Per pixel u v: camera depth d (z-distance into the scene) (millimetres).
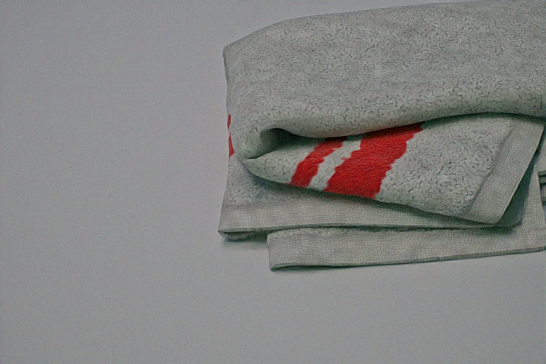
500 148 411
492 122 422
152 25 556
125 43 545
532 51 447
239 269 409
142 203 446
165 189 451
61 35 558
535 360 359
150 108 498
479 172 403
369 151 414
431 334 373
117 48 542
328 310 387
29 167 473
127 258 420
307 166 409
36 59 543
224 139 474
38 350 388
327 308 388
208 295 400
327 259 401
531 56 444
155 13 565
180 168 461
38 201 454
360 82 437
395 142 417
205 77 513
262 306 392
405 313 382
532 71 432
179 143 475
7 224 445
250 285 401
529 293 383
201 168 459
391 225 405
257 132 408
